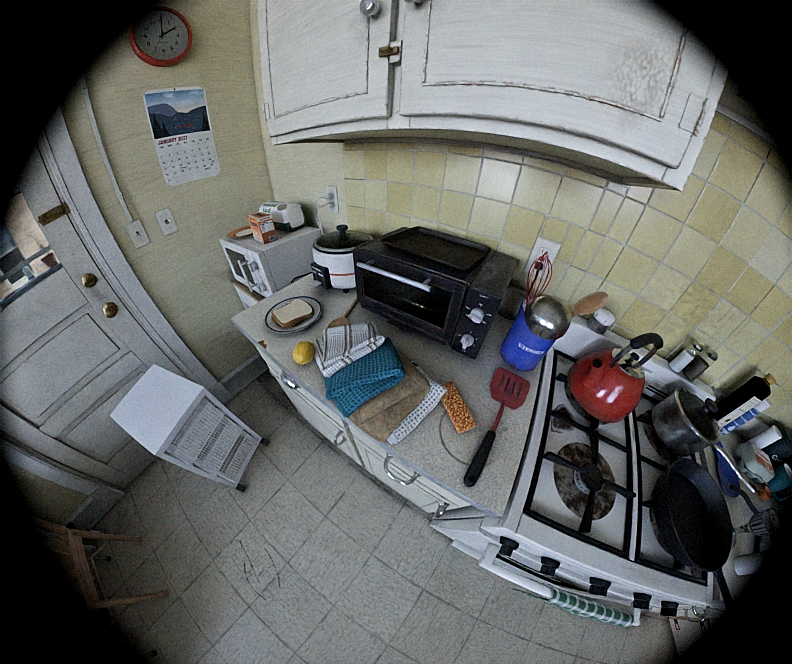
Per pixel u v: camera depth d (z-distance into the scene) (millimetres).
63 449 422
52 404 386
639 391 369
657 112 116
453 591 713
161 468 915
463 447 401
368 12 164
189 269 850
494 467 372
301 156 794
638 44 79
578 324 549
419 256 503
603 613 233
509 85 189
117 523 596
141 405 608
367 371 434
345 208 857
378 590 710
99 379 587
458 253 547
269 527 850
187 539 698
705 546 174
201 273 913
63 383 431
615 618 217
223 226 908
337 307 699
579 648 426
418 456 385
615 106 141
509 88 192
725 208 213
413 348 586
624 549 243
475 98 221
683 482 286
